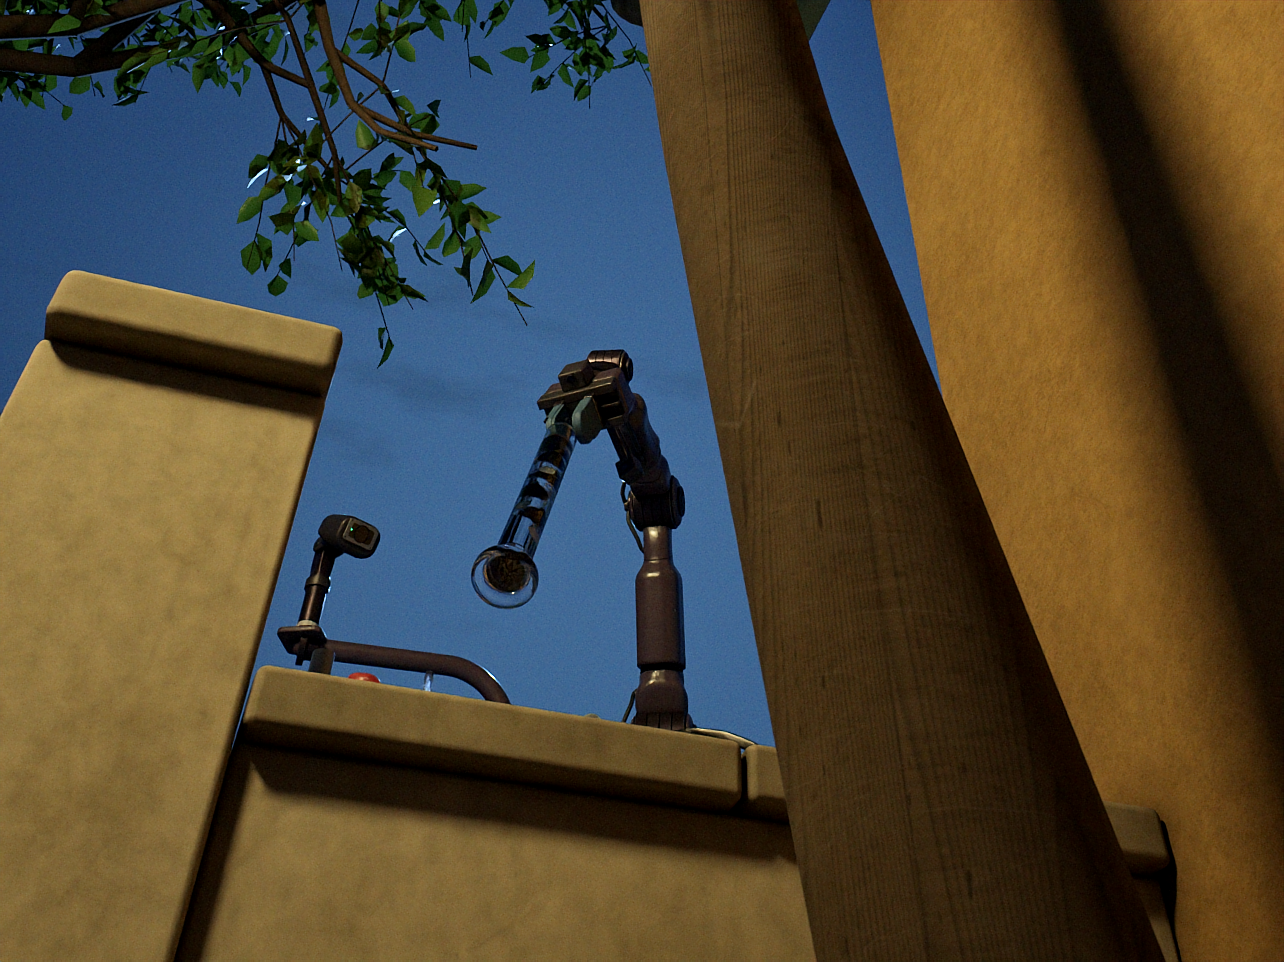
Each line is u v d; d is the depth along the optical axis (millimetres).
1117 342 1338
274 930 831
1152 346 1280
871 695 612
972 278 1687
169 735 876
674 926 914
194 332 1082
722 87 953
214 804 858
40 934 773
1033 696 620
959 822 562
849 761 599
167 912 802
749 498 729
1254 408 1117
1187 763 1078
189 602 946
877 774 586
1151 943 560
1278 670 1012
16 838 804
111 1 3301
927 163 1926
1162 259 1303
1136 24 1472
